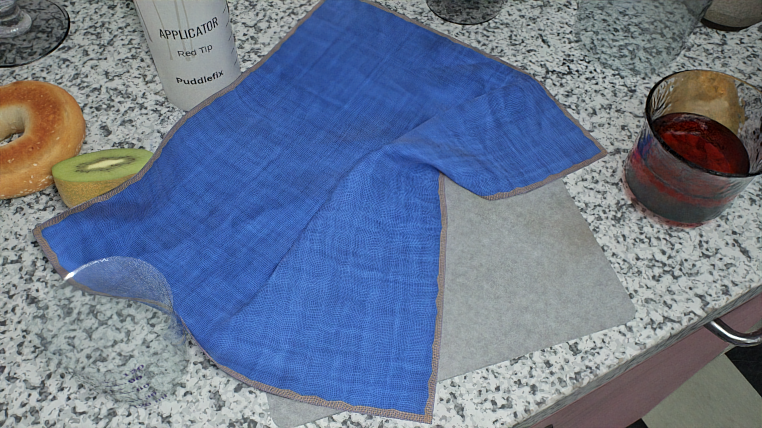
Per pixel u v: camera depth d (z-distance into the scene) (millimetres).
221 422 347
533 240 411
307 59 491
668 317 387
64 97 429
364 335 372
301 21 513
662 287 398
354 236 401
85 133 433
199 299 383
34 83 435
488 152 441
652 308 390
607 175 442
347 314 378
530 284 394
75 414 347
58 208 416
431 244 405
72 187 370
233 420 348
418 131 435
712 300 394
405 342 370
